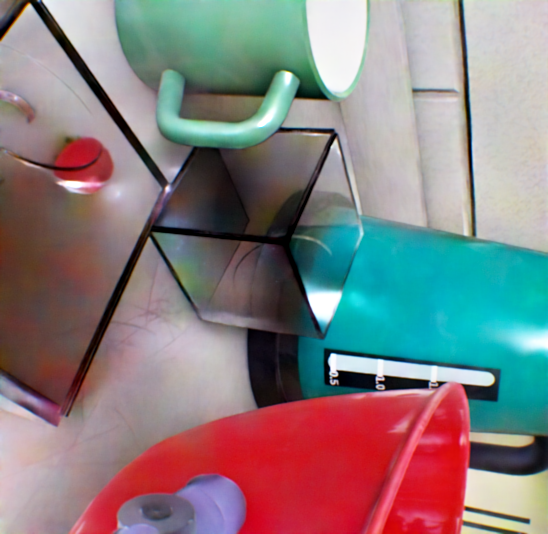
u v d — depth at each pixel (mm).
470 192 578
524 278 397
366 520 190
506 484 661
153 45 272
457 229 617
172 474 248
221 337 399
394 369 407
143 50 276
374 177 585
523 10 439
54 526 275
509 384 388
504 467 496
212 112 361
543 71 467
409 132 534
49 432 268
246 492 218
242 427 266
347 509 196
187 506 100
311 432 240
